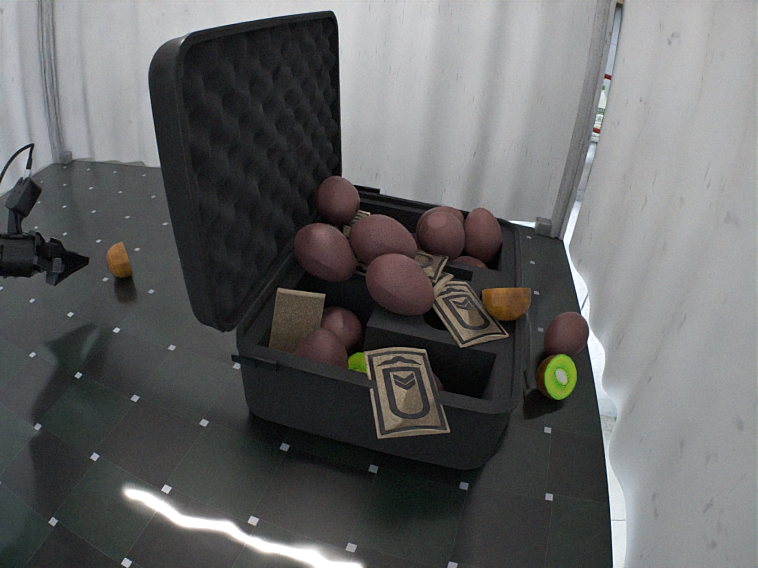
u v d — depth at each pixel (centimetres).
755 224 27.6
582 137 78.0
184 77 32.7
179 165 34.2
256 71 42.3
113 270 66.0
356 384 41.4
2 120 86.7
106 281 67.9
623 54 62.1
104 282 67.6
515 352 46.0
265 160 48.0
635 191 56.5
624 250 58.4
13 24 78.6
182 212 36.8
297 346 50.8
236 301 47.9
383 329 49.0
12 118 91.0
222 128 39.8
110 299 64.4
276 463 45.6
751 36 27.4
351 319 53.6
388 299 48.7
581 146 79.0
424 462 46.9
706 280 34.6
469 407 39.8
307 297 51.0
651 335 47.7
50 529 34.1
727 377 29.7
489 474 45.8
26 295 62.9
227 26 35.1
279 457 46.2
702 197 38.6
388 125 90.8
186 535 37.3
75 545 33.5
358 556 37.6
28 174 49.8
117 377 52.4
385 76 85.0
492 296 48.7
